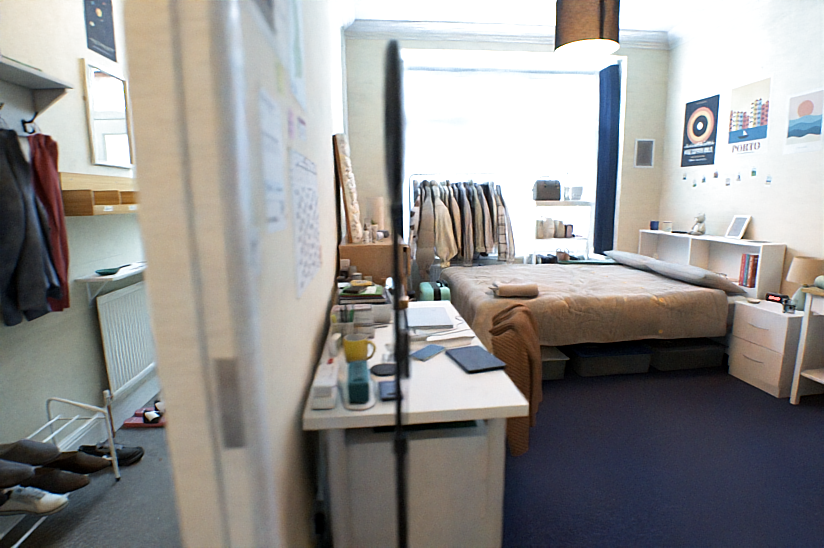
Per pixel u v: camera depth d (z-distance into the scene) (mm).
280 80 1033
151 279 622
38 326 1861
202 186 607
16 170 1613
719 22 3432
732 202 3417
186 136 593
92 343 2242
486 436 1244
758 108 3125
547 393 2810
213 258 626
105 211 2160
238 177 638
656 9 3437
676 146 4045
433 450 1240
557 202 4407
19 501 1509
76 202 2045
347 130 3826
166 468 2046
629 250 4379
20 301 1630
